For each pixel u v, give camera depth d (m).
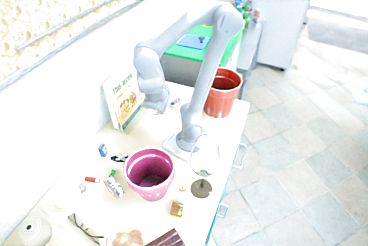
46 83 0.595
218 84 0.988
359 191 1.614
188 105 0.771
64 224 0.607
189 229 0.617
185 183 0.728
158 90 0.667
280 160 1.855
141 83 0.610
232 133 0.892
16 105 0.521
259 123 2.176
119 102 0.826
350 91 2.613
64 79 0.656
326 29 4.121
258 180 1.719
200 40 1.142
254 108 2.336
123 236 0.595
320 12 4.939
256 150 1.935
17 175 0.566
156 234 0.603
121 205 0.664
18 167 0.565
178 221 0.634
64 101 0.679
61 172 0.737
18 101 0.524
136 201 0.676
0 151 0.504
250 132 2.089
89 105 0.800
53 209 0.638
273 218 1.486
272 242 1.363
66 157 0.746
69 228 0.600
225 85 0.981
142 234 0.601
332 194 1.606
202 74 0.640
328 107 2.373
